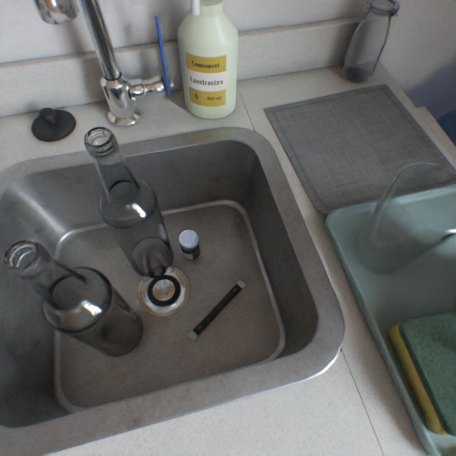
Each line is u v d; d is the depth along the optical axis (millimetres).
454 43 587
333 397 309
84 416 296
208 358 452
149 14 423
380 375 319
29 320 410
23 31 404
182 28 387
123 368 444
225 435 293
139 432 293
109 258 520
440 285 358
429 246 381
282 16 468
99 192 486
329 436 294
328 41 502
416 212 403
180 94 506
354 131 473
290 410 303
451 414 270
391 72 609
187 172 497
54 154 445
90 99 487
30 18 394
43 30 409
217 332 469
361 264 368
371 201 397
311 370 318
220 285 502
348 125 479
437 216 401
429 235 388
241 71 510
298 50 503
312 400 308
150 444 289
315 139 464
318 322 341
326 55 523
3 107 465
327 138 466
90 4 343
